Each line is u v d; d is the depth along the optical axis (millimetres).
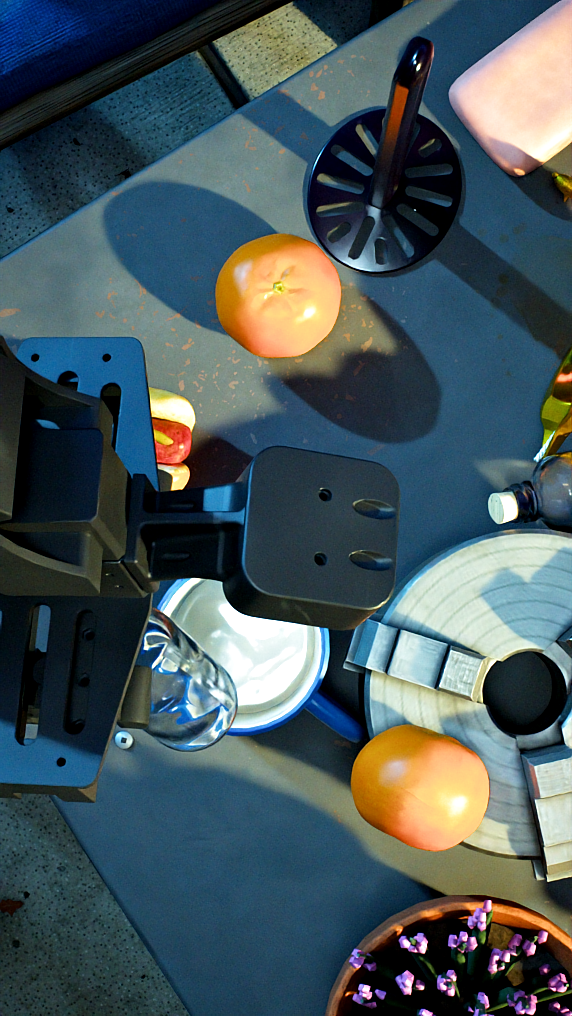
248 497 586
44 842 1611
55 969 1607
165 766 1037
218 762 1037
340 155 1052
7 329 1047
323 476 594
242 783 1037
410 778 892
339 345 1047
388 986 961
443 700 955
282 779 1037
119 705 612
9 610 628
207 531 595
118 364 651
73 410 581
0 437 535
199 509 602
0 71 1146
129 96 1638
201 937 1033
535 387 1047
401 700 955
